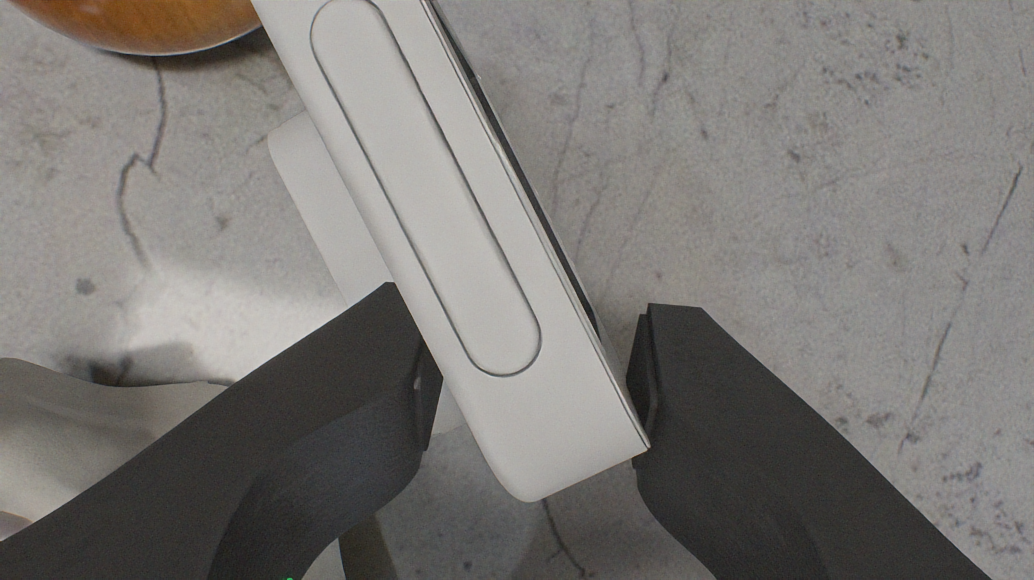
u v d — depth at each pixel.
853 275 0.172
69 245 0.142
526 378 0.073
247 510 0.065
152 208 0.145
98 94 0.144
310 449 0.073
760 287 0.167
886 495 0.069
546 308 0.073
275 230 0.149
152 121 0.146
